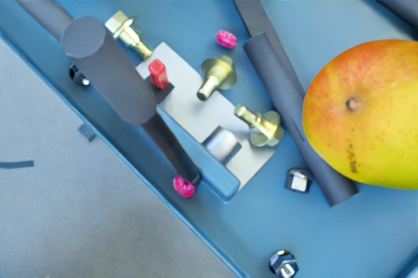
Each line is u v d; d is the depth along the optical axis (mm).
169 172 687
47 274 1429
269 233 679
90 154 1461
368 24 707
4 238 1438
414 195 684
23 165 1456
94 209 1446
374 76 573
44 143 1464
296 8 709
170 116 635
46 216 1444
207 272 1429
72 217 1444
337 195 656
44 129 1468
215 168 627
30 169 1457
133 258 1433
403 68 567
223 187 625
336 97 590
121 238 1438
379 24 706
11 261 1432
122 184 1453
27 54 703
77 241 1437
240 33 706
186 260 1432
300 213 682
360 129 573
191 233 1439
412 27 706
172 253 1434
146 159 689
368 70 577
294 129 669
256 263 675
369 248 677
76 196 1450
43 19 611
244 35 705
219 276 1427
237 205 683
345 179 659
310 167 670
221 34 687
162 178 686
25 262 1432
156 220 1443
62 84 699
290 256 658
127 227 1441
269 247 677
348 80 585
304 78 699
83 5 710
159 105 691
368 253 676
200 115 690
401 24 706
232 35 694
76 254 1434
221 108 694
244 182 681
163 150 540
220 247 677
